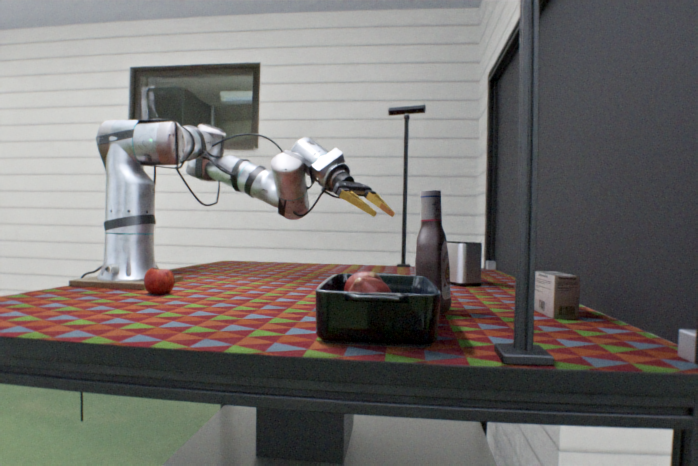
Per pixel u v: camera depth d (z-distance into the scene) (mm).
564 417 547
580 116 1062
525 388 542
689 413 538
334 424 1599
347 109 2855
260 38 2914
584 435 1222
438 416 564
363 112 2844
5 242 3132
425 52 2798
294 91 2891
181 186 2980
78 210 3065
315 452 1608
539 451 1403
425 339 621
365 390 574
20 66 3110
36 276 3105
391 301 587
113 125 1190
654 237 732
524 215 570
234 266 1886
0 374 633
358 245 2854
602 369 536
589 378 533
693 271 626
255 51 2918
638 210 786
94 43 3044
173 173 2985
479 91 2741
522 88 571
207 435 1790
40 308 836
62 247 3081
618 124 867
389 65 2824
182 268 1737
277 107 2904
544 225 1328
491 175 2049
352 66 2849
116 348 601
